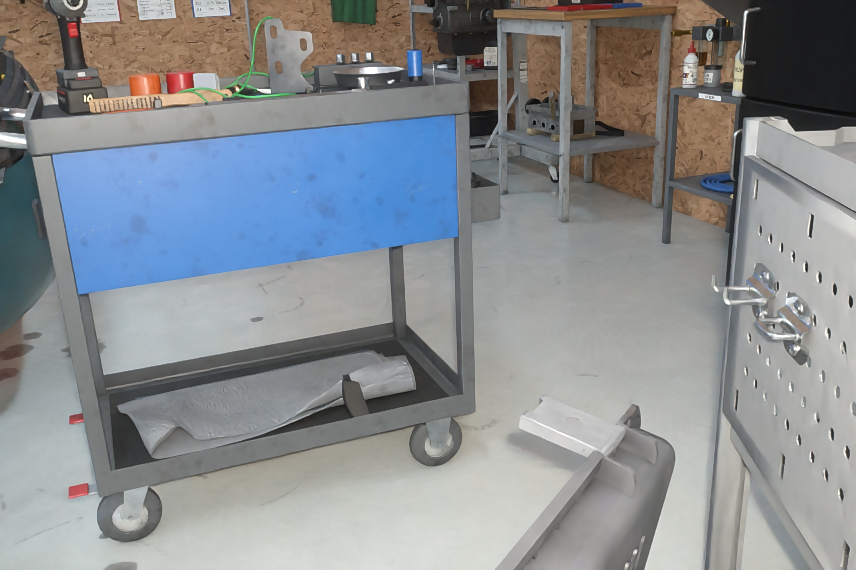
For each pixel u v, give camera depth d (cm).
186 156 146.6
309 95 155.2
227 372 206.0
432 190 165.7
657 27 375.4
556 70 469.6
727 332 103.9
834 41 214.6
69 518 179.8
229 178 150.5
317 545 167.8
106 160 142.1
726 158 353.2
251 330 274.6
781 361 85.9
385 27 554.7
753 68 244.9
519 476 188.1
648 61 391.7
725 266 315.1
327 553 165.3
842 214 71.6
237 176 150.9
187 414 178.4
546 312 279.1
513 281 308.8
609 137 396.6
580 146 378.7
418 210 165.9
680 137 378.9
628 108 412.2
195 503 183.2
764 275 88.9
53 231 142.2
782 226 84.6
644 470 81.1
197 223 150.8
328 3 536.8
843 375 72.3
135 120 141.3
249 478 191.7
